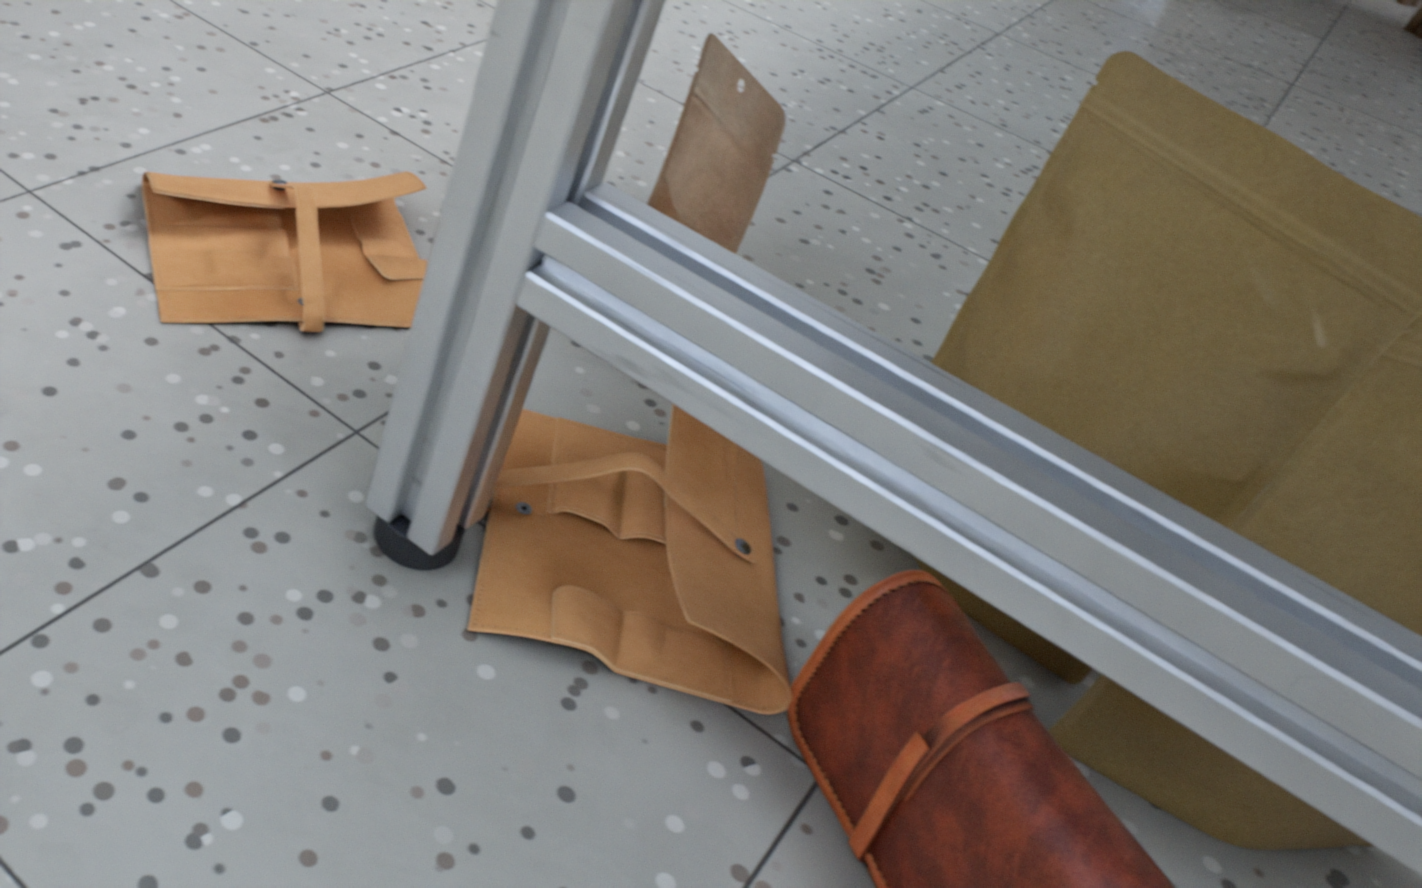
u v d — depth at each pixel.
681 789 0.558
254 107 0.979
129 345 0.723
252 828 0.502
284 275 0.790
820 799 0.569
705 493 0.682
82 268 0.771
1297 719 0.385
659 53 1.234
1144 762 0.597
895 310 0.930
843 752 0.558
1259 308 0.546
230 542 0.620
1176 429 0.579
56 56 0.980
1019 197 1.135
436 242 0.526
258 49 1.062
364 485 0.670
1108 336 0.603
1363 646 0.381
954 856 0.494
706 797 0.557
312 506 0.650
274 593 0.600
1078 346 0.615
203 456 0.663
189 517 0.627
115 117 0.924
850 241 1.002
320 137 0.962
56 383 0.685
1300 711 0.383
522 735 0.564
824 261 0.967
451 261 0.524
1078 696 0.653
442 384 0.572
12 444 0.642
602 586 0.644
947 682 0.511
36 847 0.478
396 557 0.629
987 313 0.669
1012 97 1.334
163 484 0.641
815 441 0.450
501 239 0.502
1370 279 0.508
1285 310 0.537
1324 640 0.374
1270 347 0.542
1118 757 0.603
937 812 0.503
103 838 0.487
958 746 0.498
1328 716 0.369
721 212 0.753
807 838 0.551
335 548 0.630
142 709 0.535
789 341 0.445
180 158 0.897
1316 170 0.519
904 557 0.712
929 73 1.341
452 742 0.553
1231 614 0.376
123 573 0.591
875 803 0.531
